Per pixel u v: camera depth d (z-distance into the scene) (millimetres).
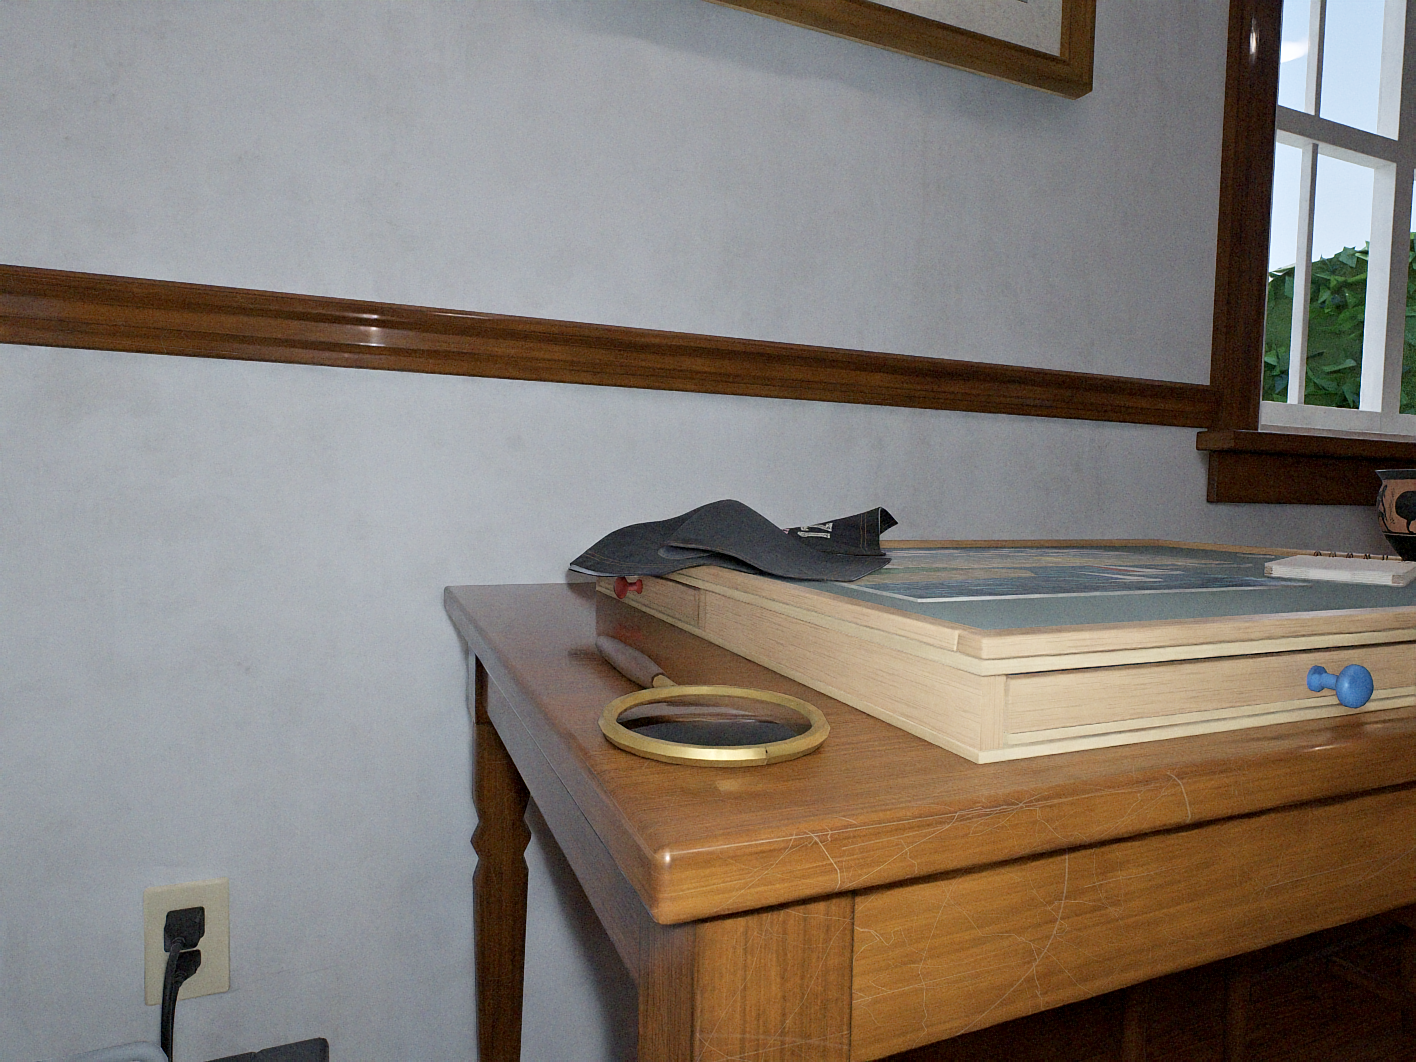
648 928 310
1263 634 376
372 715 851
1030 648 323
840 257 1032
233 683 801
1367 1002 1408
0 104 709
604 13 903
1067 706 332
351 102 812
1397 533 753
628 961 353
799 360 995
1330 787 352
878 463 1071
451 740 883
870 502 1069
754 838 248
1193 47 1245
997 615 427
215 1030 811
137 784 775
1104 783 303
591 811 301
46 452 734
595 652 516
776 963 277
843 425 1047
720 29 955
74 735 754
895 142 1054
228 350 777
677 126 942
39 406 731
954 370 1079
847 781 295
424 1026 888
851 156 1030
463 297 863
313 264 807
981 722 316
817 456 1035
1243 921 378
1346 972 1187
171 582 776
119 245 747
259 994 825
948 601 479
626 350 918
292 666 820
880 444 1070
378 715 853
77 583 748
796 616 449
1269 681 379
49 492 737
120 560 760
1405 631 418
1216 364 1288
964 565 704
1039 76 1083
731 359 967
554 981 941
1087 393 1182
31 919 749
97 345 738
